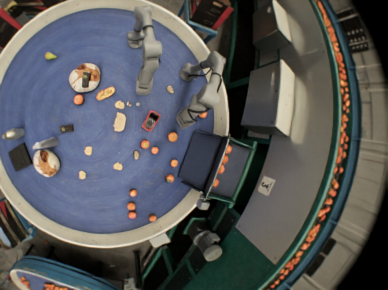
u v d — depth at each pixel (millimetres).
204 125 1042
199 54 944
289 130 540
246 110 770
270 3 516
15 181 851
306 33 376
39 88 834
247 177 828
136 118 964
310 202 309
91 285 1079
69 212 948
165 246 1226
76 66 866
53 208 925
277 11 484
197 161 941
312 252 593
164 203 1054
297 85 511
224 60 522
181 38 949
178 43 956
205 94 464
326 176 269
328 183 261
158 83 964
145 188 1019
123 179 989
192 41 906
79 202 955
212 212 1062
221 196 831
